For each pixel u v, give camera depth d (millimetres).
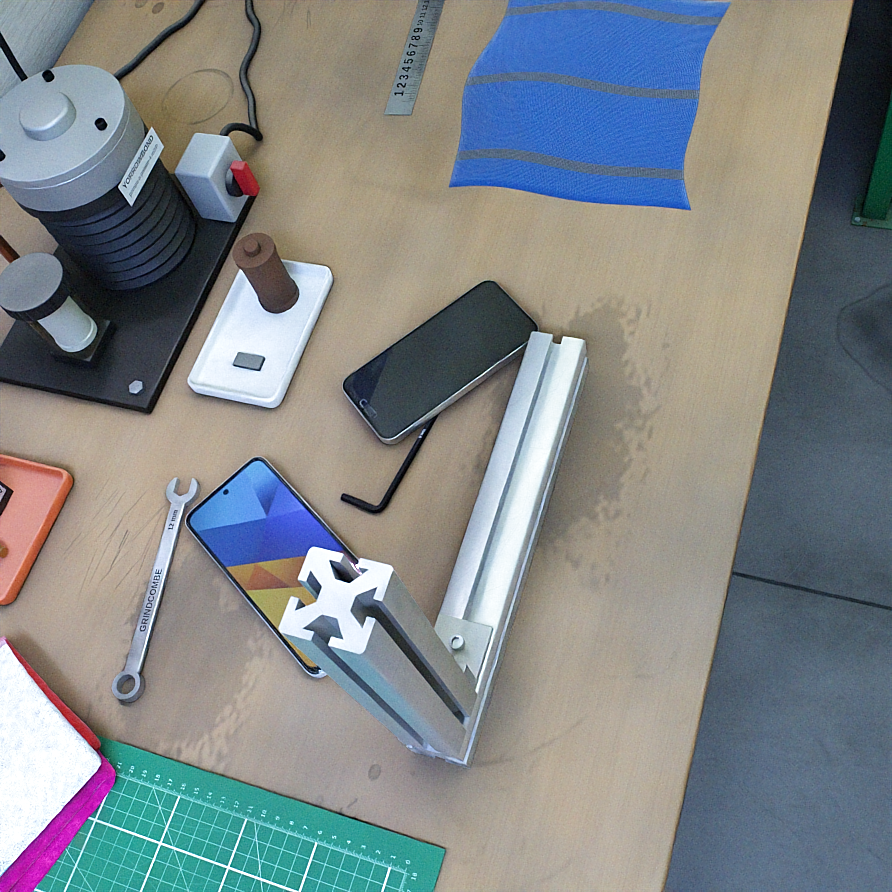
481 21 966
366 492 759
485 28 961
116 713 716
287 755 680
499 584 665
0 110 788
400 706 518
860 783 1433
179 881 653
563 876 616
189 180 853
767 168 828
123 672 720
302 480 774
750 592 1583
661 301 789
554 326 796
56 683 734
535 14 956
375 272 852
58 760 673
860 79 2002
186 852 661
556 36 938
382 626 480
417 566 725
